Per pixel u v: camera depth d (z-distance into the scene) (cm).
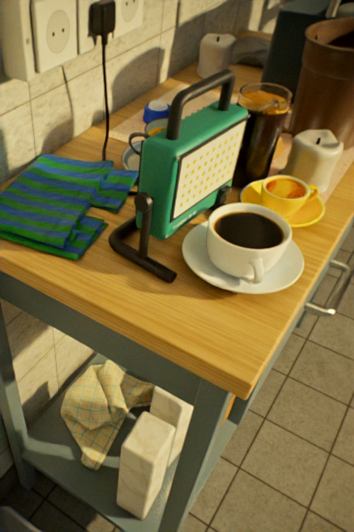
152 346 53.8
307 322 175.0
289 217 67.0
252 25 131.8
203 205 60.1
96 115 88.2
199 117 54.4
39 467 112.6
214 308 55.3
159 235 56.8
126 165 76.6
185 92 48.0
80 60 77.7
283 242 55.4
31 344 105.5
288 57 90.3
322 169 68.6
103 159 78.5
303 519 125.7
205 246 61.8
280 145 78.1
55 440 117.4
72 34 65.6
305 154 67.7
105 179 73.0
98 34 67.9
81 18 65.8
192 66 109.4
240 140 58.0
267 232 56.9
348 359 163.0
